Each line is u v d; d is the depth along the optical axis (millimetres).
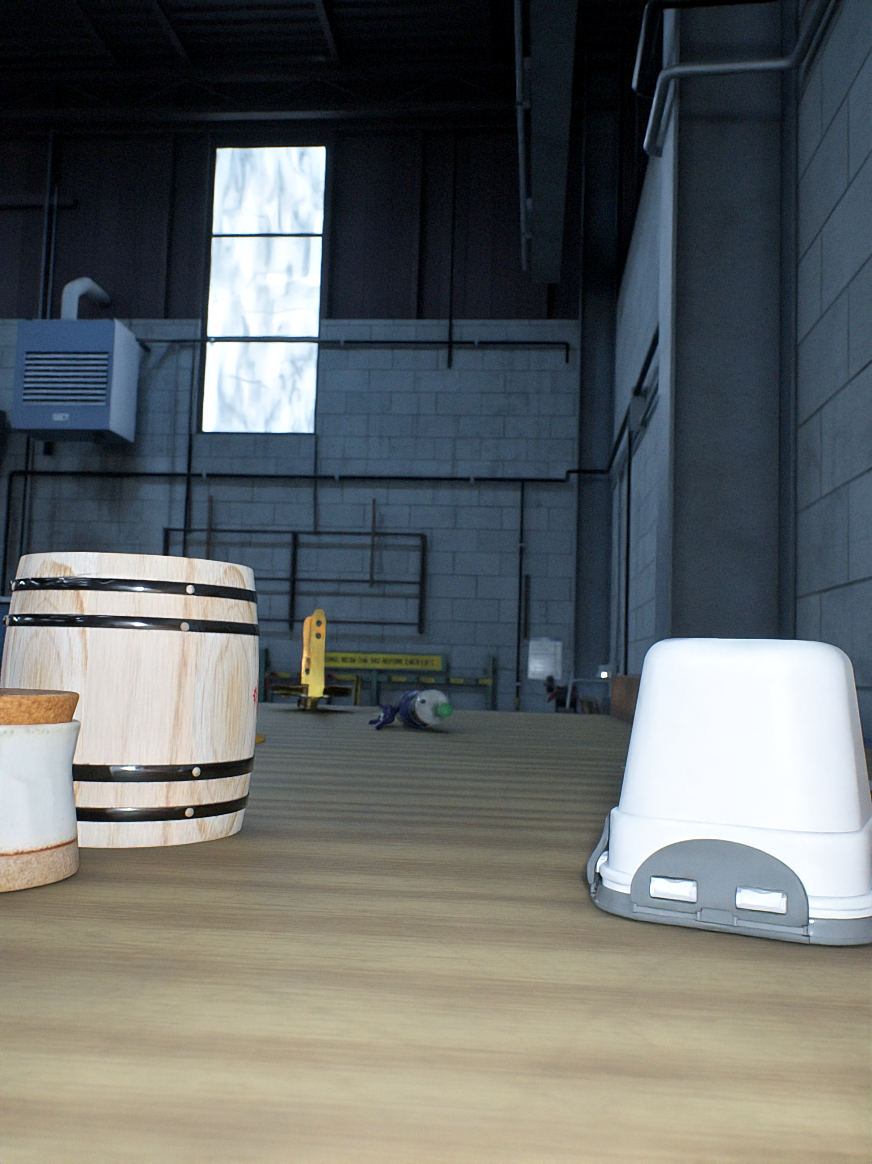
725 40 2756
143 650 540
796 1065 266
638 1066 262
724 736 415
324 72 9475
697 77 2754
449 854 548
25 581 559
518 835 617
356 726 1625
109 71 9665
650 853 418
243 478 9496
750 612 2627
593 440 9034
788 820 399
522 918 413
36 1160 204
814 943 384
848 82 2170
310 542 9391
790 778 402
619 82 9154
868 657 1950
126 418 9052
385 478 9299
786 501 2566
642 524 6260
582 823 674
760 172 2718
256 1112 228
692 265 2714
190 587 554
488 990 320
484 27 8844
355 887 460
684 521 2661
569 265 9533
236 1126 221
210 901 425
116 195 9985
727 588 2637
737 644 424
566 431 9267
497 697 9127
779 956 369
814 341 2392
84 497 9616
